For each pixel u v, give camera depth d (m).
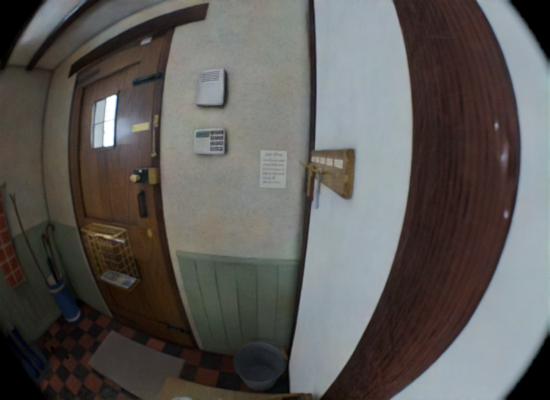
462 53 0.055
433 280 0.102
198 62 0.656
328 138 0.458
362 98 0.248
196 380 0.786
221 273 0.876
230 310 0.936
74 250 0.905
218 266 0.867
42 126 0.655
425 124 0.118
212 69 0.667
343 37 0.283
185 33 0.613
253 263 0.855
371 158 0.235
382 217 0.204
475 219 0.071
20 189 0.483
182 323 0.987
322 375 0.310
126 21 0.548
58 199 0.814
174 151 0.748
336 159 0.345
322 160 0.455
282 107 0.707
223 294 0.908
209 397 0.279
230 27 0.615
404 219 0.154
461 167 0.083
